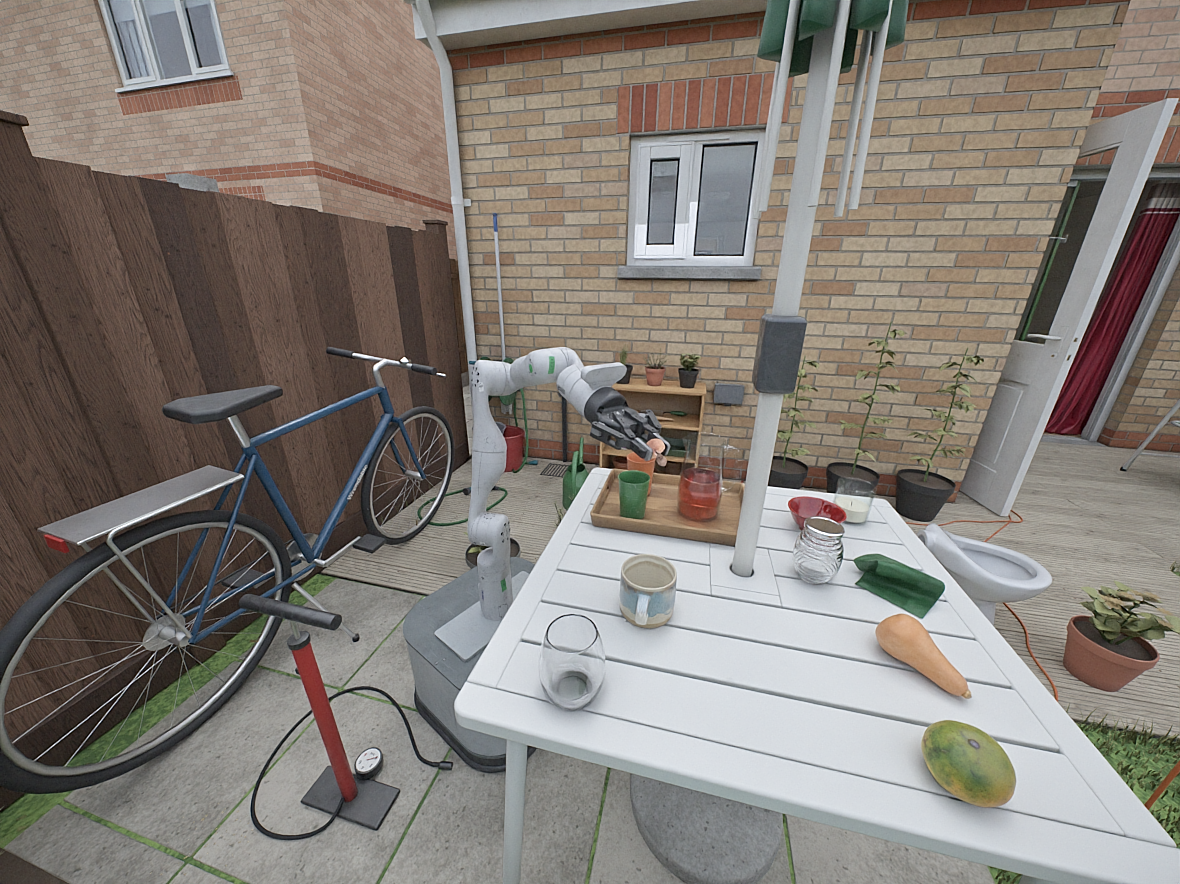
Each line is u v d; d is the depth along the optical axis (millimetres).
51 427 1040
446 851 953
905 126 1997
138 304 1186
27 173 942
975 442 2399
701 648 633
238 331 1453
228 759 1130
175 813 1010
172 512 1291
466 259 2684
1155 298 3180
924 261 2164
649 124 2244
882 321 2303
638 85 2195
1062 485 2788
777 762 480
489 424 1081
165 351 1257
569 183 2442
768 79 2059
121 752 1140
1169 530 2268
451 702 1084
